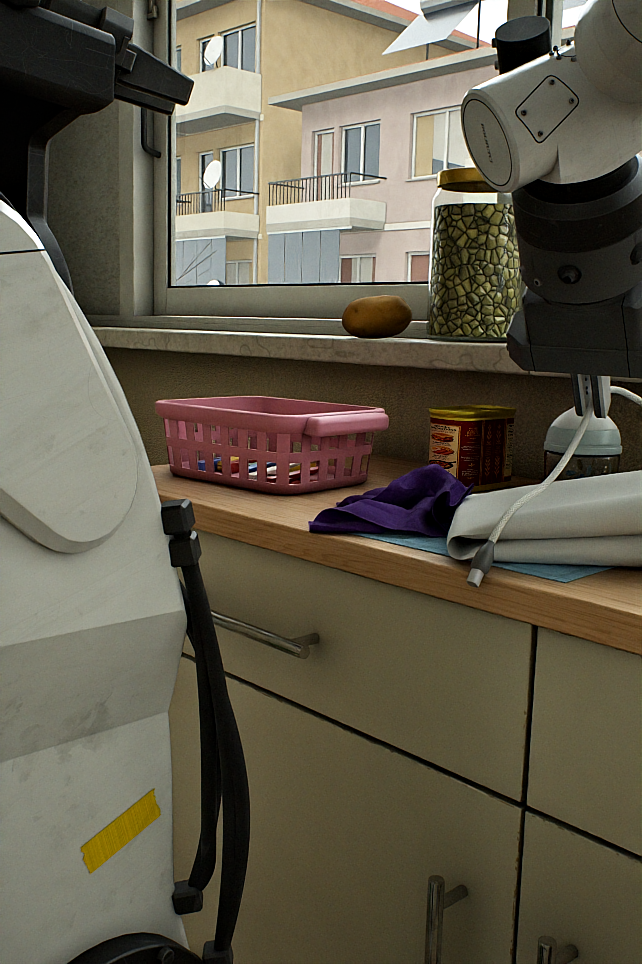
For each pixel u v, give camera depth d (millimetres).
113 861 435
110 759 426
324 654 813
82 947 427
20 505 335
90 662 388
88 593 373
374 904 796
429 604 723
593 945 644
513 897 690
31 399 333
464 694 706
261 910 910
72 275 2022
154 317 1772
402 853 767
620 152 599
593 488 734
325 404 1089
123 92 818
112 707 416
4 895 392
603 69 506
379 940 796
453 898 710
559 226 621
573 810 646
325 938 845
